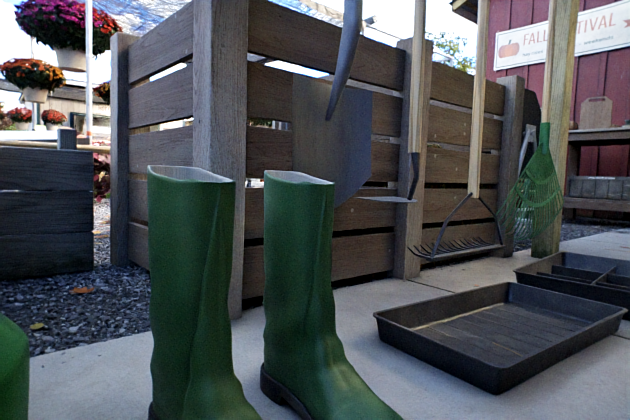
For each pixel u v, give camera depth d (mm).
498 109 1789
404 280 1356
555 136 1798
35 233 1257
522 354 814
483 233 1792
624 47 3965
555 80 1794
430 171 1499
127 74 1410
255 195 1014
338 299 1129
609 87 4051
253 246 1035
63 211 1300
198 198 457
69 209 1310
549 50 1452
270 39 1010
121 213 1431
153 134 1234
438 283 1346
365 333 894
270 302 625
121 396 618
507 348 834
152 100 1233
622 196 3284
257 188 1017
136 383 658
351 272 1266
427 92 1374
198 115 918
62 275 1310
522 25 4663
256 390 648
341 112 879
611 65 4038
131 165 1401
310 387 560
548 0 4455
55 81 5568
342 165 888
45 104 11524
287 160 1071
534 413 610
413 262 1400
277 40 1023
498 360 783
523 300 1143
